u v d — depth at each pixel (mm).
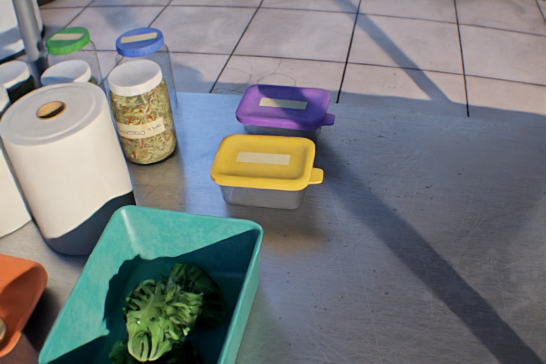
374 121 985
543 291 695
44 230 764
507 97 1421
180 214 699
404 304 699
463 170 881
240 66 1573
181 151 945
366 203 836
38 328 687
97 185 723
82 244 765
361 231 795
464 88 1455
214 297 699
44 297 725
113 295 700
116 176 753
